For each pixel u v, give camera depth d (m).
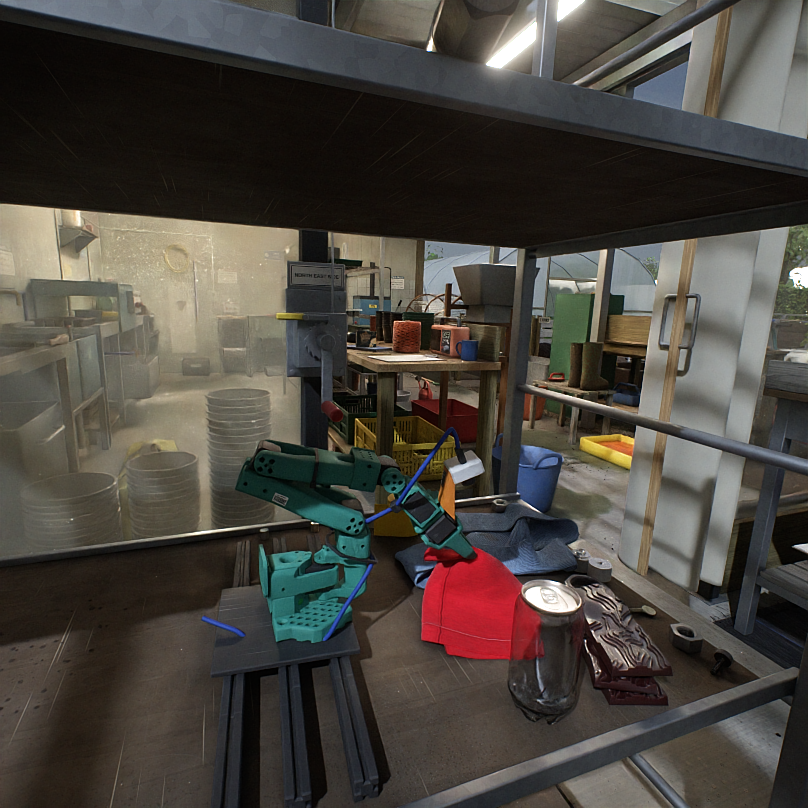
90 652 0.533
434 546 0.564
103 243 6.539
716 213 0.543
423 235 0.783
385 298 7.606
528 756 0.426
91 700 0.470
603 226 0.647
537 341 7.728
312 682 0.501
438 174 0.419
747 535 1.929
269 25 0.227
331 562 0.556
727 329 1.522
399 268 8.062
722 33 1.409
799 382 1.479
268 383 6.563
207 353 7.277
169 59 0.233
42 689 0.482
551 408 5.310
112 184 0.499
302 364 1.073
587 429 4.591
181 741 0.430
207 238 6.967
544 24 0.833
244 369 7.513
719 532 1.702
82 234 5.177
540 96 0.282
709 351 1.570
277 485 0.510
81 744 0.424
